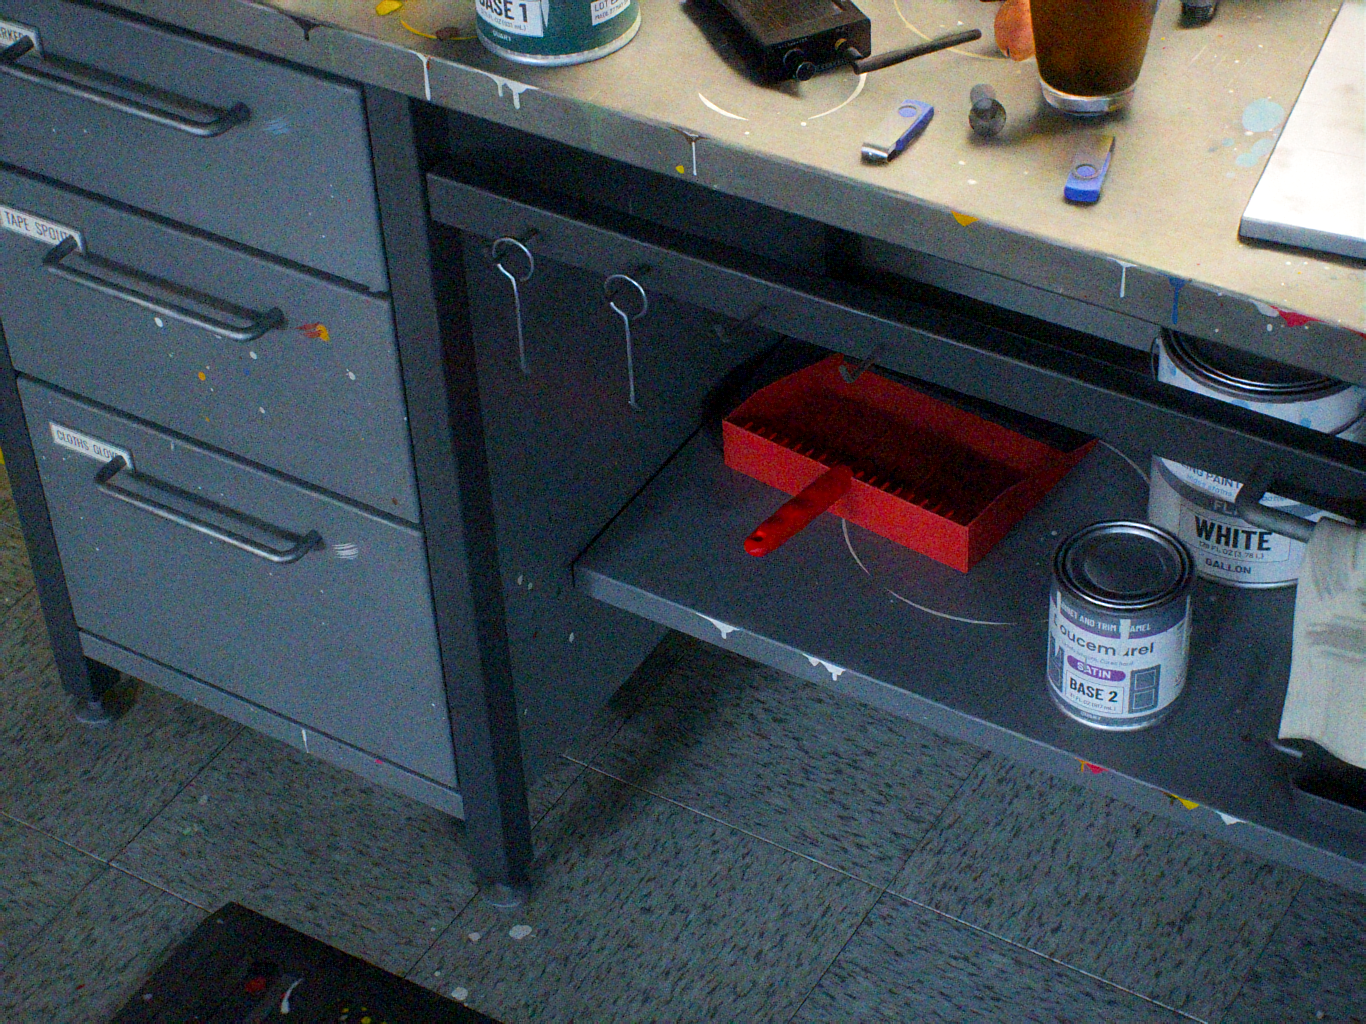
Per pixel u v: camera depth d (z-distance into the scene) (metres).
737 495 2.394
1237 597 2.267
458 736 2.332
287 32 1.906
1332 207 1.638
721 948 2.409
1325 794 2.094
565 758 2.590
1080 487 2.379
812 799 2.536
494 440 2.175
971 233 1.685
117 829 2.550
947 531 2.290
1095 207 1.676
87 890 2.495
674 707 2.633
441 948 2.424
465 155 2.015
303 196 2.040
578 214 1.918
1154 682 2.131
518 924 2.441
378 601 2.280
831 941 2.408
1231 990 2.347
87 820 2.560
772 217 2.471
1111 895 2.432
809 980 2.377
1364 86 1.733
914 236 1.710
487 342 2.121
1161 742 2.149
